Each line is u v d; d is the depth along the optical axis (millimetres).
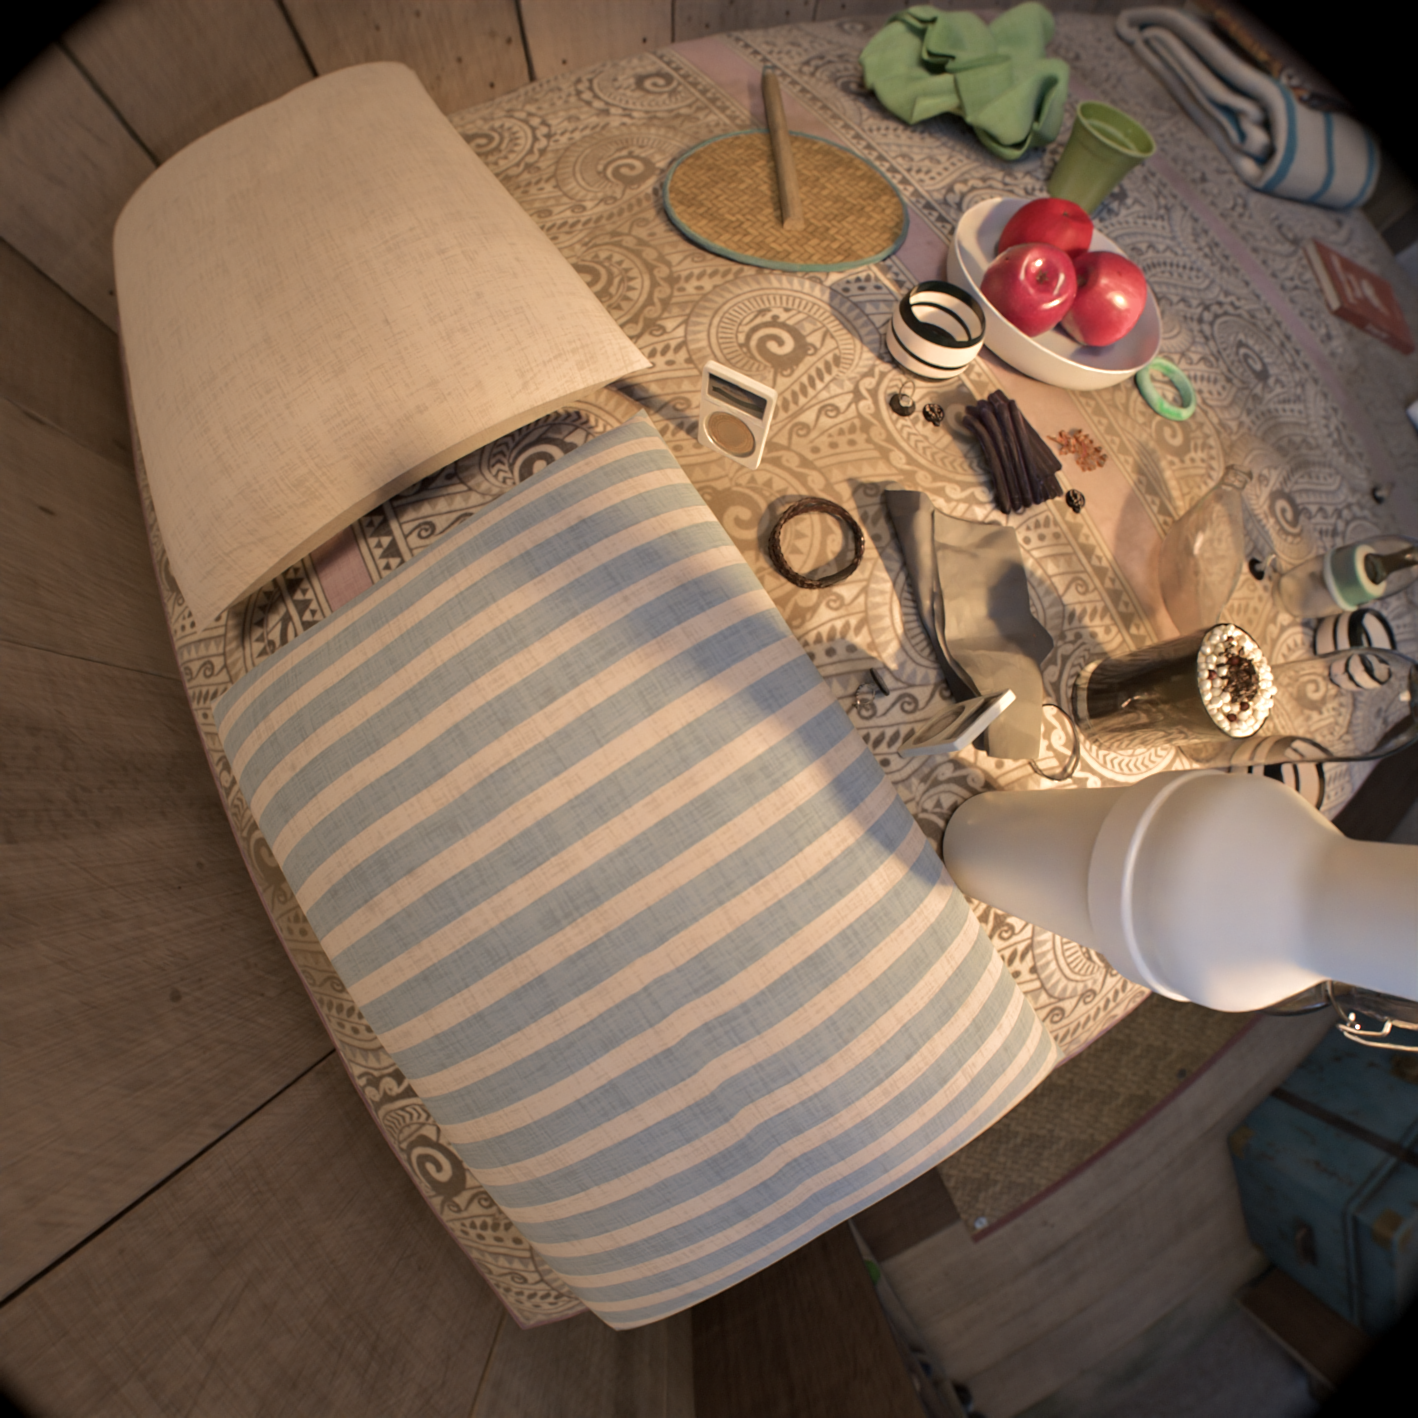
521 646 237
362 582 348
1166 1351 754
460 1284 347
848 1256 616
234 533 275
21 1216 135
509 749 231
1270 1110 778
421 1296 308
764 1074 218
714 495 354
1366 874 98
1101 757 340
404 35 334
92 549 351
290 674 254
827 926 227
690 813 230
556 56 414
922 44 331
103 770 299
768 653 253
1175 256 383
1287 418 371
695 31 434
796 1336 527
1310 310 384
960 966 239
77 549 335
